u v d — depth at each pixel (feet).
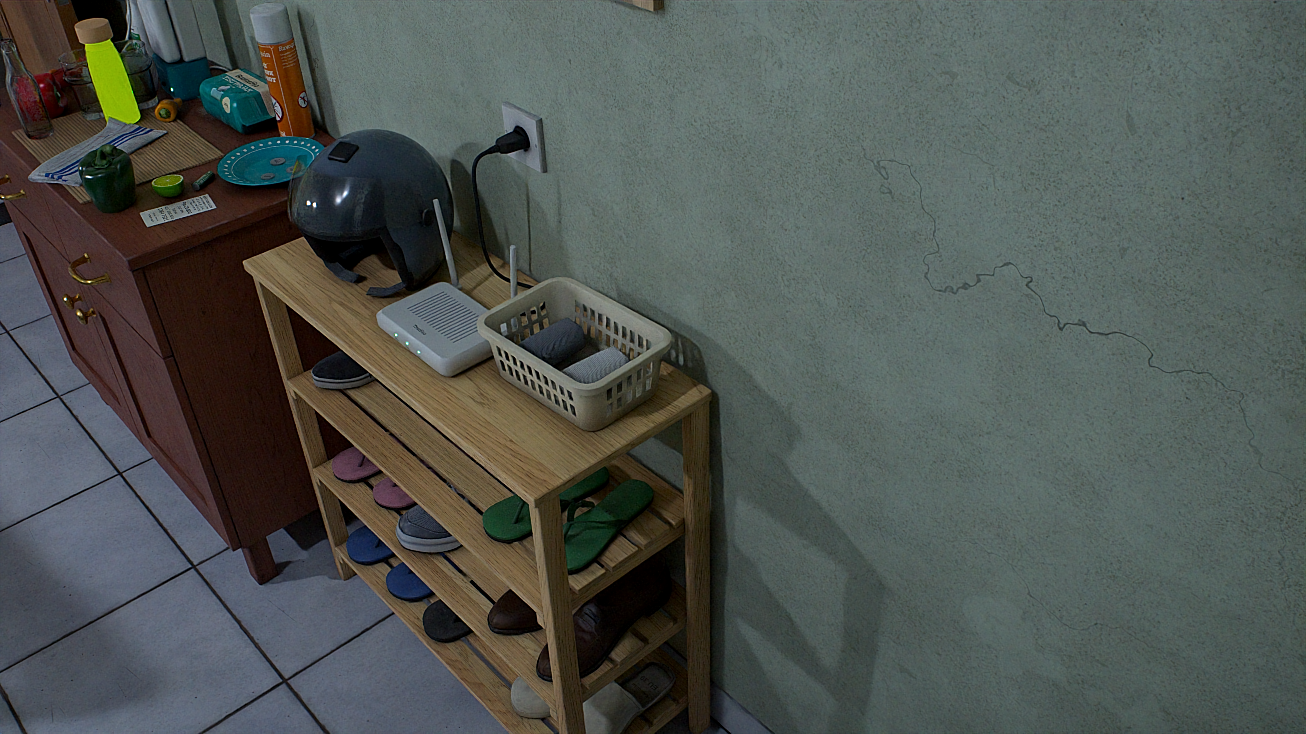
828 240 4.128
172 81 7.404
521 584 5.193
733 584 5.723
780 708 5.908
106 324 7.265
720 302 4.785
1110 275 3.300
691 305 4.954
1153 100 2.975
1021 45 3.197
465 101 5.669
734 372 4.927
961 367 3.902
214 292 6.337
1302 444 3.075
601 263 5.361
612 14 4.505
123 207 6.289
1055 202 3.334
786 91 3.965
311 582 7.546
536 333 5.117
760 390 4.839
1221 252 3.014
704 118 4.356
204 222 6.163
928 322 3.928
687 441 5.168
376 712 6.696
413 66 5.919
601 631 5.650
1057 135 3.234
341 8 6.253
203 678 6.940
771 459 4.998
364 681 6.880
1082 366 3.515
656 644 5.852
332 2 6.304
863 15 3.570
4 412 9.152
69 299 7.354
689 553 5.608
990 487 4.046
